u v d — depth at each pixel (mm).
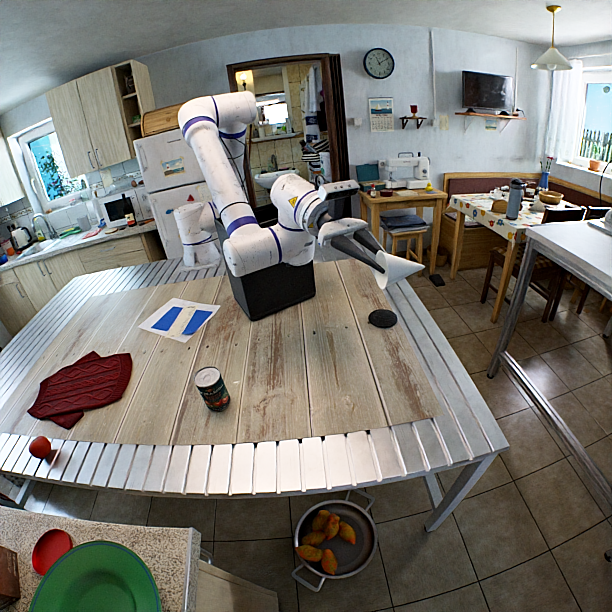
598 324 1680
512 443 1161
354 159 2368
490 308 2055
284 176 701
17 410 721
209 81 1919
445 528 923
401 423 624
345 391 726
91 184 2206
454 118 2203
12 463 557
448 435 576
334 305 1050
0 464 549
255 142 3310
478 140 2314
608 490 684
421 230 2309
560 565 669
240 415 696
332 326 952
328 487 533
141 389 792
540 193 1855
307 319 999
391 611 703
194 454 609
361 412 666
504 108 2038
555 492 904
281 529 1021
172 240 1958
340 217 618
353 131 2240
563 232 1002
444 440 568
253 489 543
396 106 2140
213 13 1304
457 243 2250
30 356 971
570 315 1825
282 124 3226
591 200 1916
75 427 673
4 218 2190
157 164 1673
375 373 763
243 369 832
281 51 1851
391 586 779
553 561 689
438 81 2025
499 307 1830
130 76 1623
